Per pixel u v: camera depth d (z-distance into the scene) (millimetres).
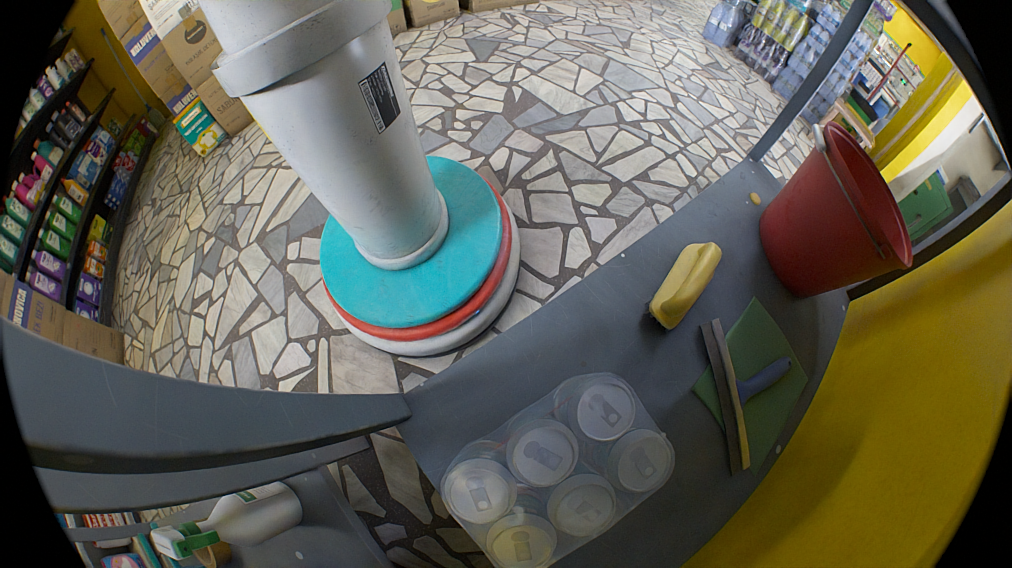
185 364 478
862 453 150
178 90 507
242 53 97
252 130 826
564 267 606
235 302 558
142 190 782
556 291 586
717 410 328
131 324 493
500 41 986
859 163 259
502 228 474
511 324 560
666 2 1542
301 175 233
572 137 750
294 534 243
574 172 701
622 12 1254
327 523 261
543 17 1122
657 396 342
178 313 533
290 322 547
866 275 226
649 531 268
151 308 528
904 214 568
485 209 476
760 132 854
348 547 249
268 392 121
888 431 123
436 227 423
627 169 712
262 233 635
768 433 306
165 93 458
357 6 121
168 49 302
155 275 577
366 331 427
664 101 854
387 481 439
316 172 223
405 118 251
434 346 459
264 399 114
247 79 112
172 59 347
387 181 276
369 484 434
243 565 187
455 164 514
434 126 763
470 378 352
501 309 526
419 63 917
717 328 361
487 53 938
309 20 104
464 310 441
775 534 184
